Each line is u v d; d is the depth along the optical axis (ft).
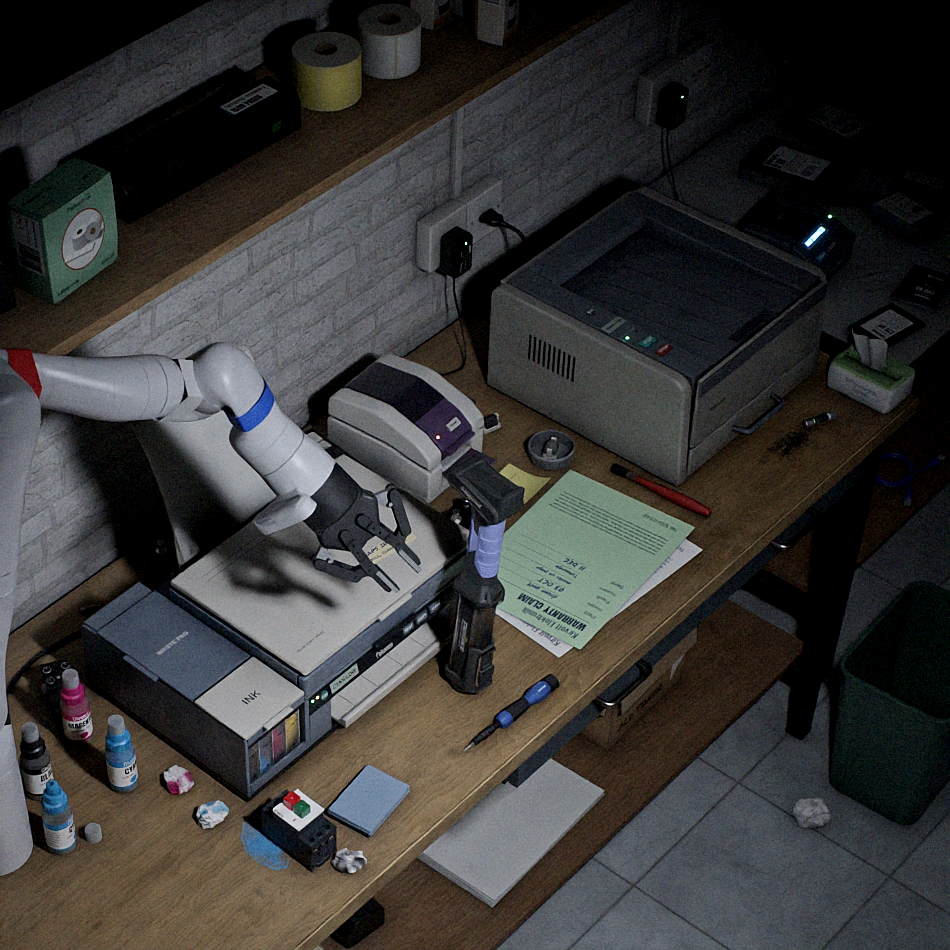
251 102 8.007
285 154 8.044
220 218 7.744
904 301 10.629
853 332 10.470
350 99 8.258
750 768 11.654
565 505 9.603
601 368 9.577
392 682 8.709
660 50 10.955
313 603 8.467
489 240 10.606
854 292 10.722
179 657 8.423
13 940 7.946
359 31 8.365
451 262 10.098
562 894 11.069
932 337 10.429
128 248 7.625
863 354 10.033
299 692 8.259
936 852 11.182
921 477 12.342
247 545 8.721
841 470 9.768
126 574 9.390
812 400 10.106
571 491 9.669
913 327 10.456
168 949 7.890
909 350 10.360
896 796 11.173
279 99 8.024
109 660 8.599
